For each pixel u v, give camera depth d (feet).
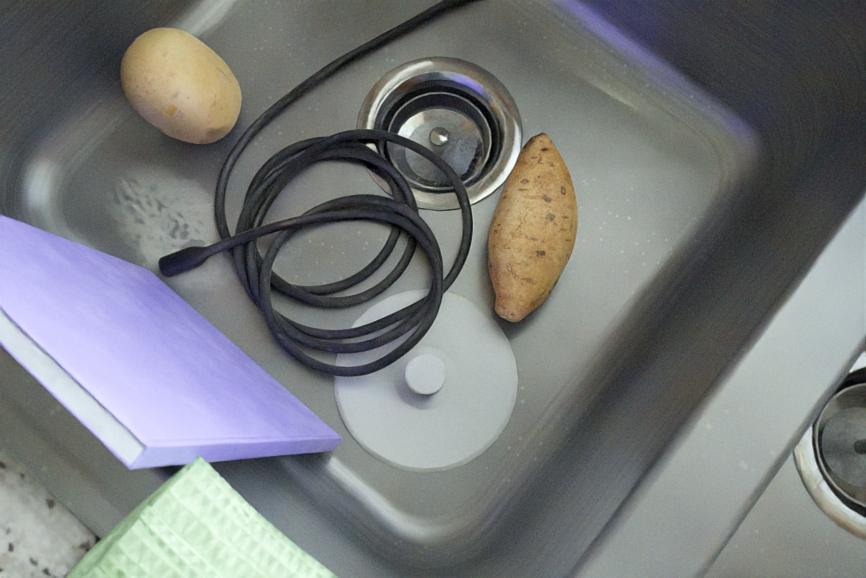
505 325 1.719
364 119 1.823
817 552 1.475
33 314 0.984
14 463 1.035
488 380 1.680
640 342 1.664
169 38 1.593
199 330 1.553
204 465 1.010
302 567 0.990
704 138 1.809
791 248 1.206
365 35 1.874
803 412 1.047
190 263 1.693
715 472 1.030
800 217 1.297
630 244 1.760
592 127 1.823
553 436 1.639
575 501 1.245
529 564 1.213
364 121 1.822
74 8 1.605
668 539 1.011
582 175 1.797
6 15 1.488
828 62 1.488
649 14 1.731
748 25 1.571
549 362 1.700
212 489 0.999
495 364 1.689
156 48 1.579
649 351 1.587
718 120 1.798
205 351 1.437
